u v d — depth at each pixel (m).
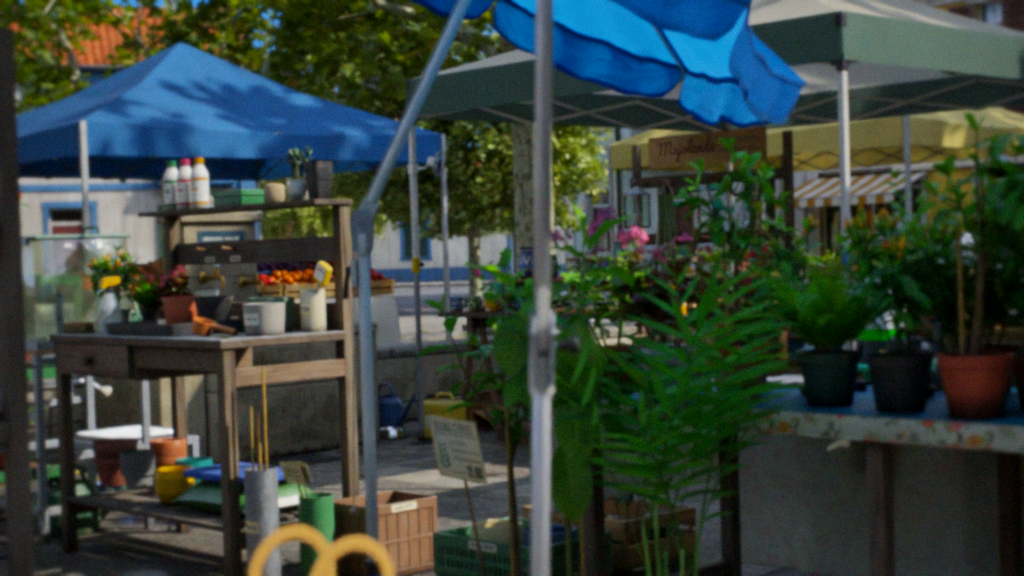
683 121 10.813
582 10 4.509
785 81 3.818
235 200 5.737
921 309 3.239
